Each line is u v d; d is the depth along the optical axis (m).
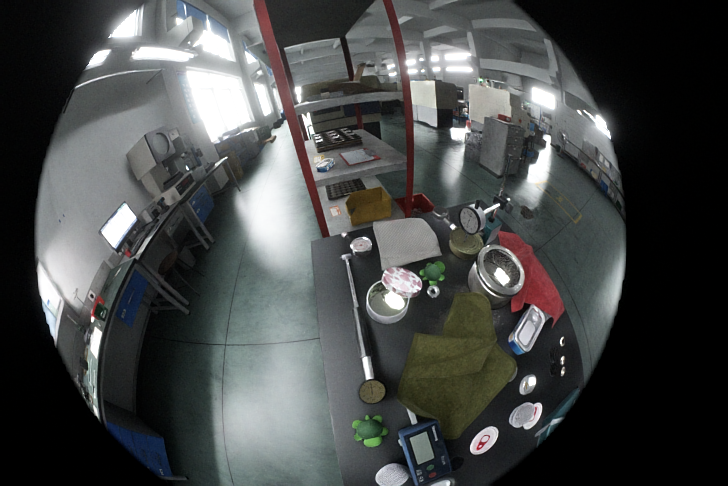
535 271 0.220
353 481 0.089
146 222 1.398
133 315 0.707
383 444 0.144
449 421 0.137
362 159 0.839
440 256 0.383
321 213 0.877
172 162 1.773
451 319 0.267
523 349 0.148
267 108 9.823
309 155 1.057
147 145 1.135
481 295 0.260
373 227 0.492
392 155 0.831
